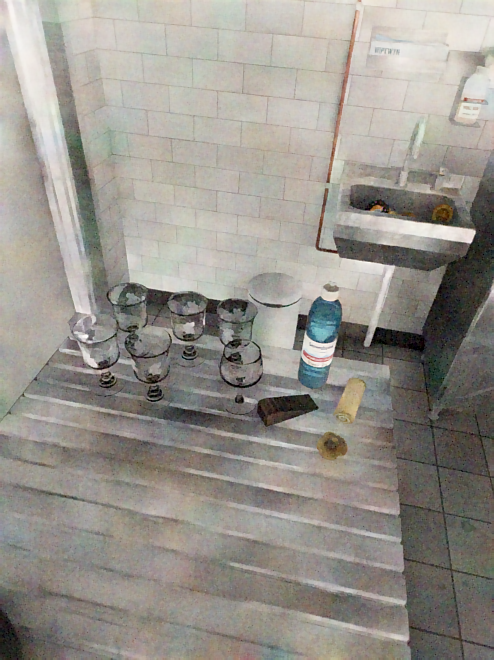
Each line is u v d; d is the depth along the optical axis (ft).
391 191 5.607
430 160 5.605
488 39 4.740
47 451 2.574
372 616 2.011
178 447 2.691
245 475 2.525
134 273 7.733
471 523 5.164
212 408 2.888
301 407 2.860
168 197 6.685
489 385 5.484
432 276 6.593
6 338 2.645
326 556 2.242
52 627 1.910
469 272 5.442
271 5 4.949
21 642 1.863
